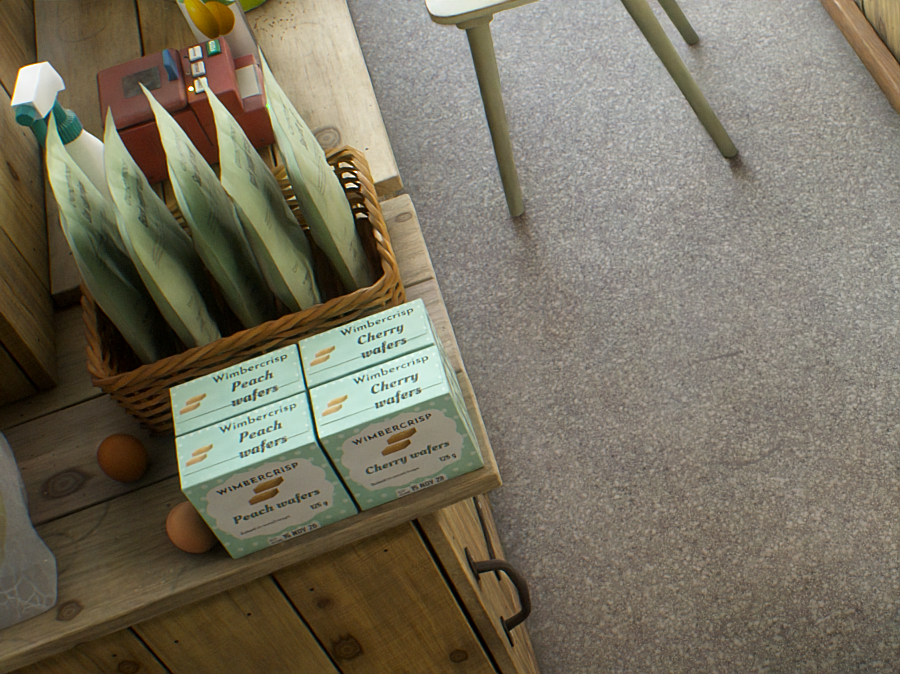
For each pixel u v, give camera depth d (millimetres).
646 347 2386
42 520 1500
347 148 1649
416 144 2788
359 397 1391
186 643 1499
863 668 1971
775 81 2775
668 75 2826
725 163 2645
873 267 2437
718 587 2080
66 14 2056
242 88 1790
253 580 1470
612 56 2885
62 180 1438
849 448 2206
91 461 1542
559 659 2037
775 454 2216
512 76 2884
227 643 1522
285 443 1367
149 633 1469
